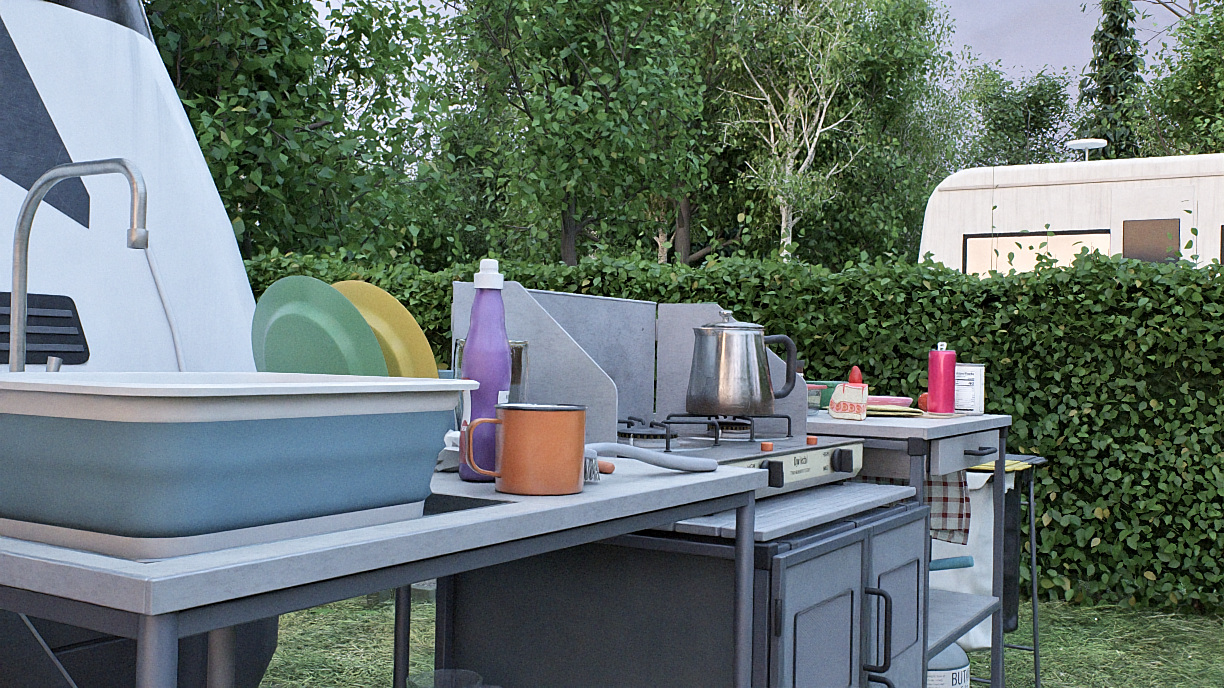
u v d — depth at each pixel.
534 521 0.946
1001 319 4.293
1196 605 4.145
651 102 16.275
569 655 1.572
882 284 4.544
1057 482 4.210
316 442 0.854
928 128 35.207
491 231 5.808
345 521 0.902
